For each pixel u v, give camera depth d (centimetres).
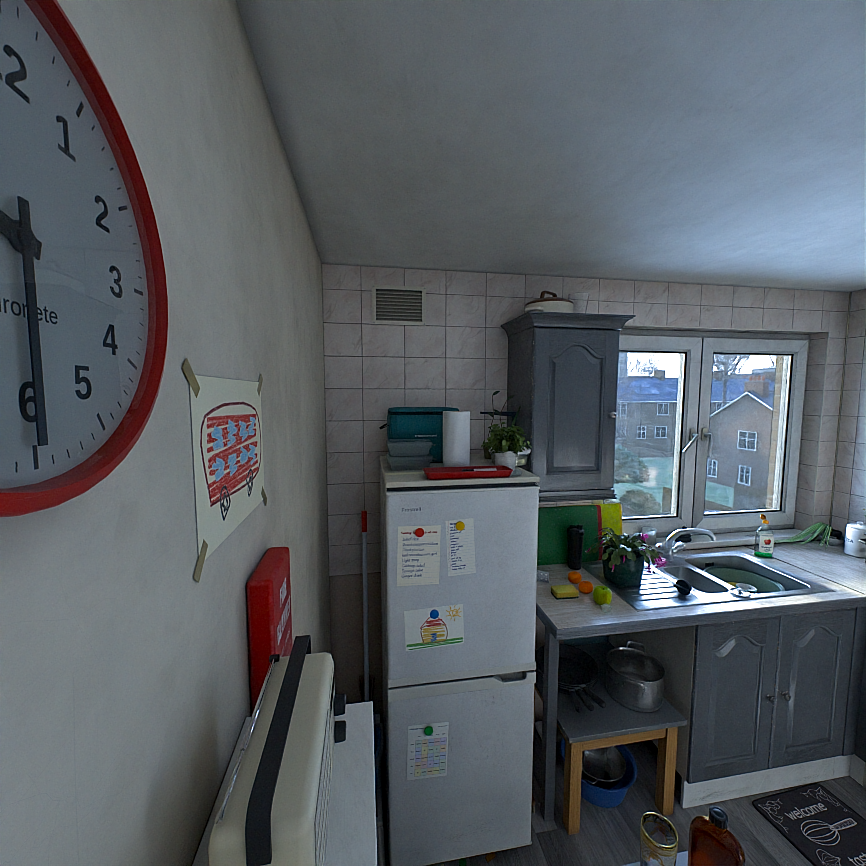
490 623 146.2
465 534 141.5
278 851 32.6
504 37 67.8
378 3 61.9
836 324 237.6
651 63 73.1
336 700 53.0
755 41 68.5
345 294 188.8
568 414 178.9
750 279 210.5
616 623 158.5
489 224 142.5
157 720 35.7
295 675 46.8
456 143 96.5
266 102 80.6
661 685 174.0
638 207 129.5
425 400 199.6
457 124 89.7
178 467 40.4
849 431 238.8
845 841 163.5
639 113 86.1
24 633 22.0
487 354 203.0
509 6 62.4
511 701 150.4
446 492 139.2
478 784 151.0
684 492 238.6
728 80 77.1
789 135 93.4
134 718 32.2
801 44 69.1
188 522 42.5
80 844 26.0
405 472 152.4
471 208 130.2
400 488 137.6
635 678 193.0
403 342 195.3
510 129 91.4
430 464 170.1
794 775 186.2
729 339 234.9
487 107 84.4
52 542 24.1
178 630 39.9
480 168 107.1
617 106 84.0
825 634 179.2
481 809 152.1
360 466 197.0
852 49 70.1
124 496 31.3
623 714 171.8
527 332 179.5
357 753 54.7
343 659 204.7
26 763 22.0
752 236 153.2
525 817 155.8
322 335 183.2
